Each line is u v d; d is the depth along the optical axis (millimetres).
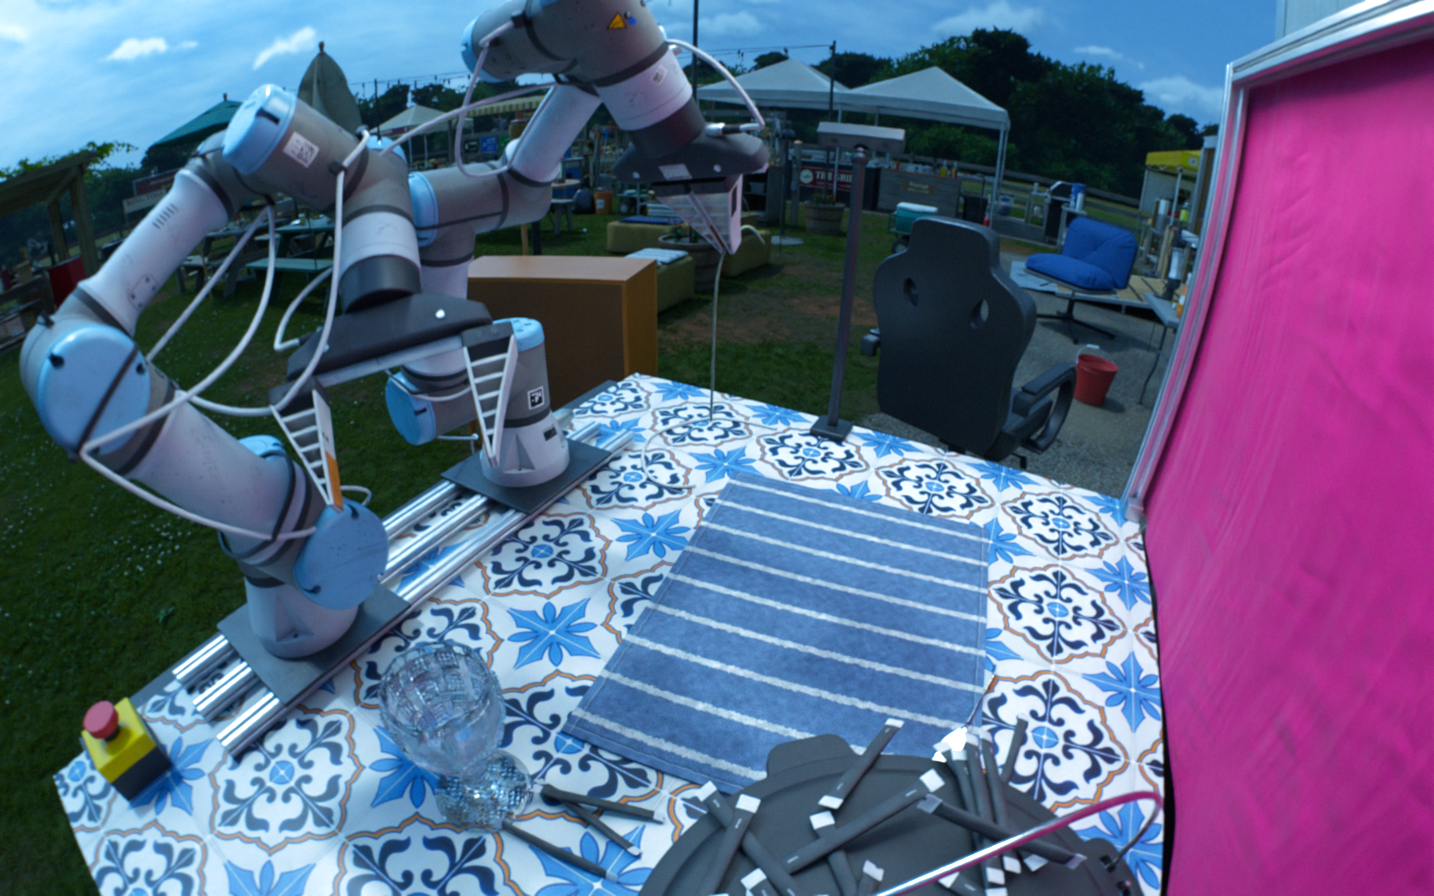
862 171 796
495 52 374
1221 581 470
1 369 4365
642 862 410
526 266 2390
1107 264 4439
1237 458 505
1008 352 1608
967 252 1559
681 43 363
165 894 295
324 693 517
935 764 357
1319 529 315
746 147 416
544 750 495
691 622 636
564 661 587
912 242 1681
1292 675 306
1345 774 202
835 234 8084
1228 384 559
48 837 809
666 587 682
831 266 6208
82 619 1506
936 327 1763
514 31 352
